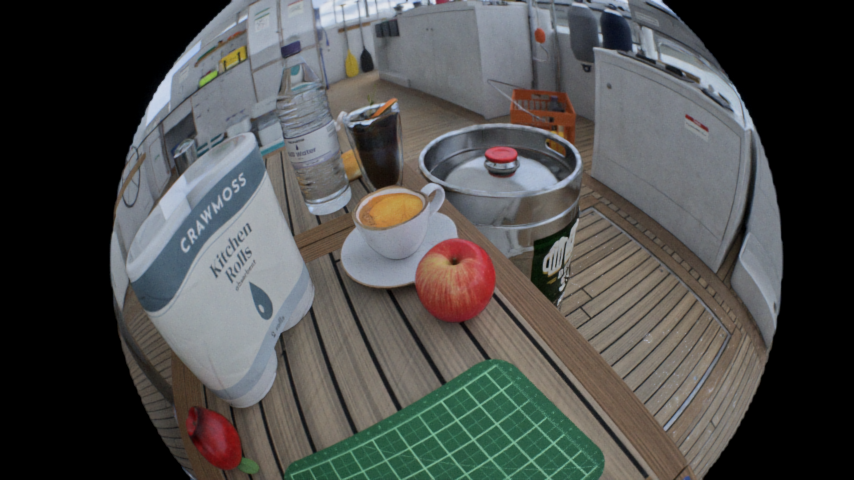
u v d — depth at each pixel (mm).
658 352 741
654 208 1116
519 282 403
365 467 253
